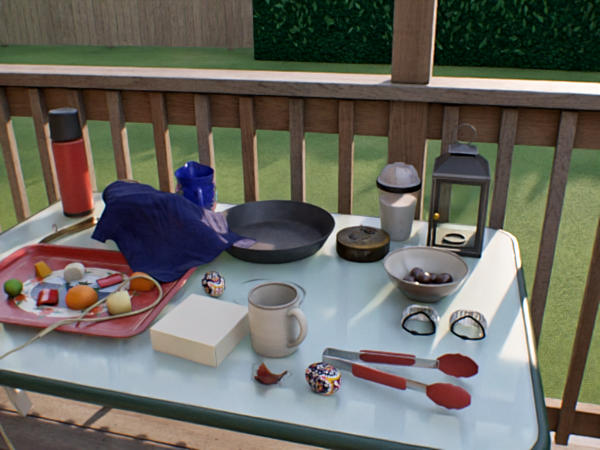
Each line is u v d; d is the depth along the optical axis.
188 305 0.986
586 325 1.448
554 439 1.613
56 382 0.861
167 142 1.561
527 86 1.301
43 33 11.029
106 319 1.009
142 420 1.793
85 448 1.686
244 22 9.990
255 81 1.401
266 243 1.289
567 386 1.527
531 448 0.737
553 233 1.382
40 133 1.640
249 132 1.479
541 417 0.786
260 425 0.781
